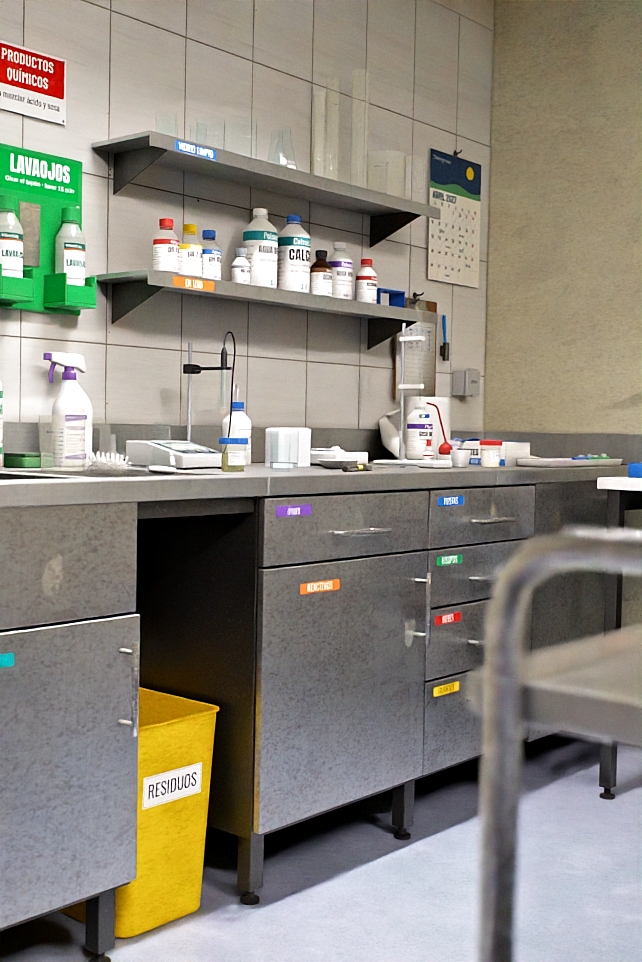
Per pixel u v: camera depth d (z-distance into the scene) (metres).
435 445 3.582
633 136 3.752
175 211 3.000
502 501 3.079
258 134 3.218
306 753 2.520
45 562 1.986
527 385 4.018
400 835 2.884
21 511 1.945
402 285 3.743
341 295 3.299
